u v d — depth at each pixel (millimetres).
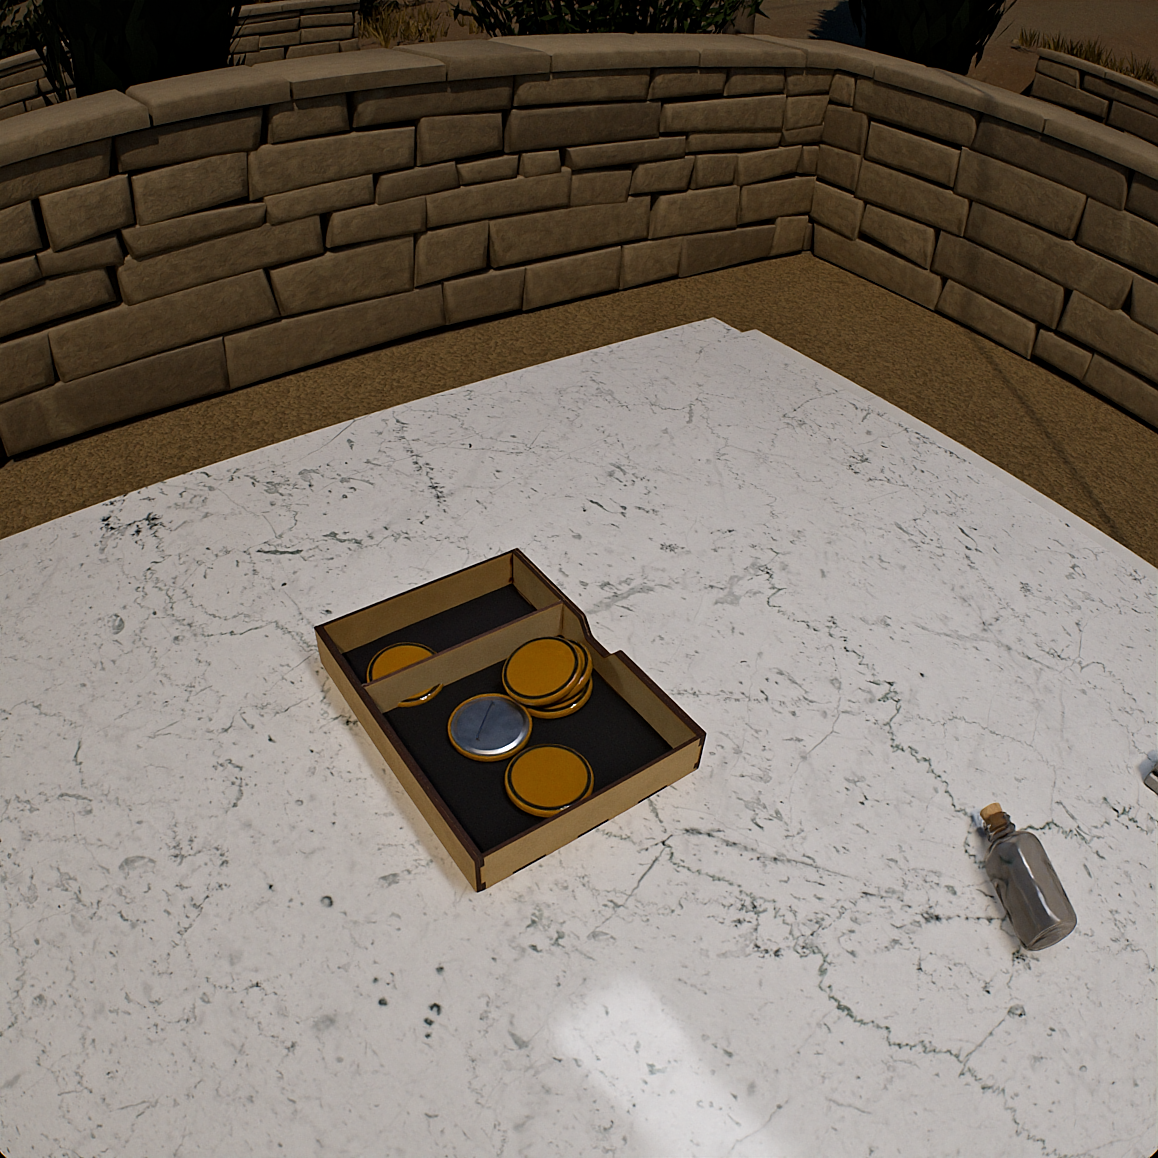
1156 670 688
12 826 517
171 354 2519
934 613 734
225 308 2548
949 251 3374
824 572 770
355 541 771
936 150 3224
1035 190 2943
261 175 2383
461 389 991
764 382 1043
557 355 2991
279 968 467
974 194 3170
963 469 919
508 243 3040
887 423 986
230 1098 403
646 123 3079
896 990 472
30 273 2109
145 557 739
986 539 822
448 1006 459
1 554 731
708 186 3438
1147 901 511
